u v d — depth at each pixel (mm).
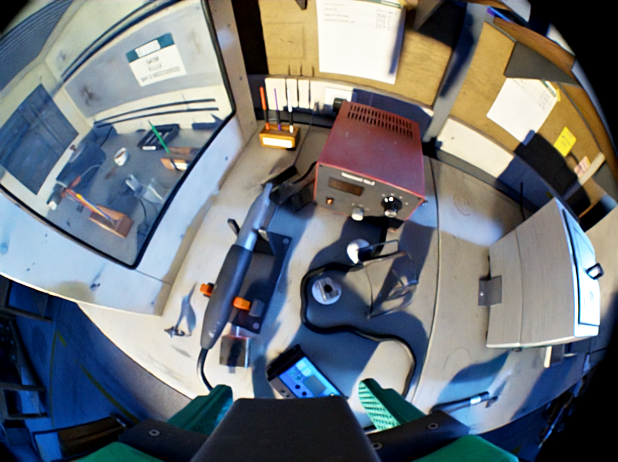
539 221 148
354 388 253
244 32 342
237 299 239
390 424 58
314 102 478
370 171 267
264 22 307
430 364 247
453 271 309
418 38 223
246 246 268
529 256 169
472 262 309
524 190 335
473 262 309
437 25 164
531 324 124
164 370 283
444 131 386
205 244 381
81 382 921
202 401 86
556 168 182
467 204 366
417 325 281
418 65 287
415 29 194
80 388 890
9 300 1305
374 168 269
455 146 403
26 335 1055
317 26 293
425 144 468
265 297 325
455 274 306
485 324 250
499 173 369
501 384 174
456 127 353
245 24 317
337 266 331
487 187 382
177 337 309
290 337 300
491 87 207
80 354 1045
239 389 268
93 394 887
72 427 381
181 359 292
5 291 577
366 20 238
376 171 266
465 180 396
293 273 344
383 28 240
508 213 341
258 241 306
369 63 343
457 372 226
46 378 845
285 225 382
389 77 356
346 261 343
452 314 276
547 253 122
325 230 371
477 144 351
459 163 416
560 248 92
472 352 234
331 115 507
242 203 412
